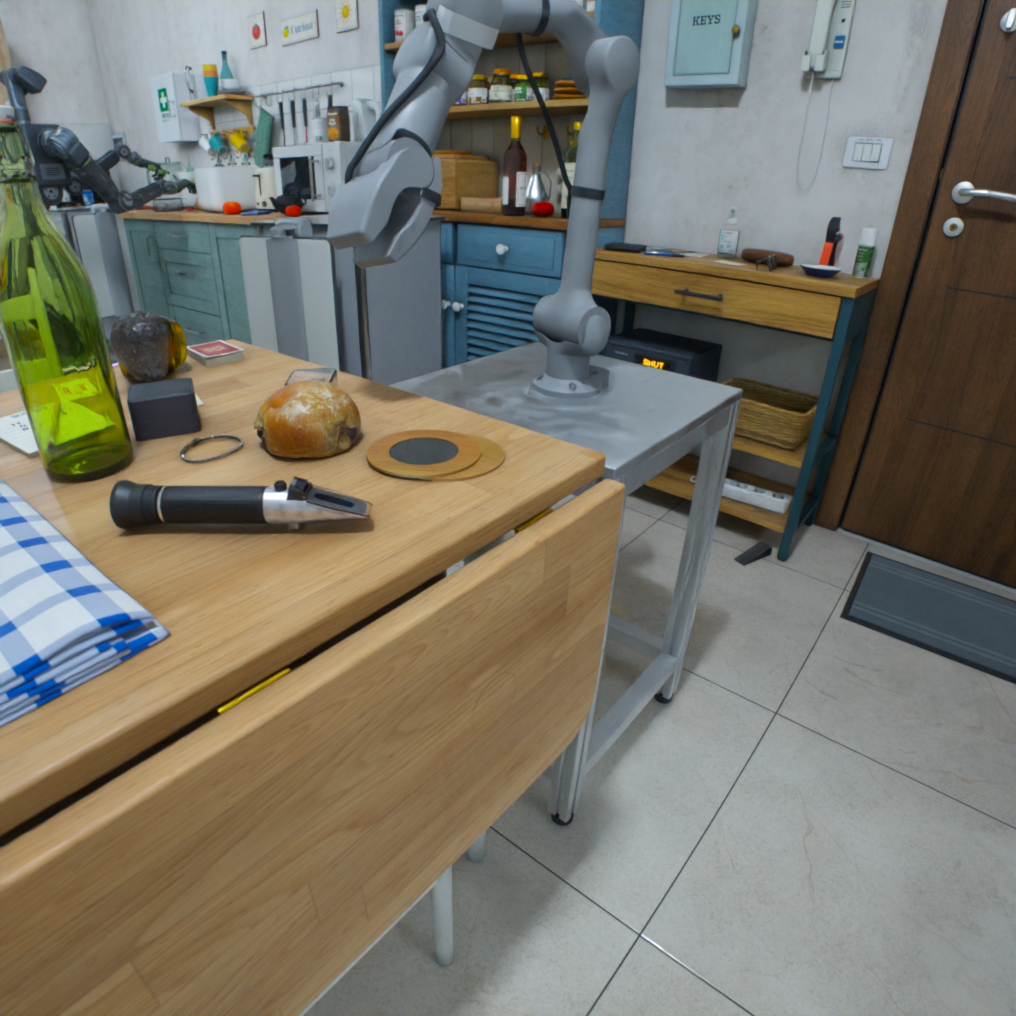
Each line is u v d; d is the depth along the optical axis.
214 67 2.998
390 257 0.631
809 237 1.737
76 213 3.258
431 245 1.982
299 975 0.468
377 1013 0.806
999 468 1.628
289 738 0.372
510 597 0.522
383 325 1.863
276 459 0.602
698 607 1.639
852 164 1.587
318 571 0.439
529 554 0.522
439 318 2.139
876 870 0.989
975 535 1.728
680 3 1.637
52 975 0.289
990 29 1.299
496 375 1.037
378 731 0.441
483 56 2.152
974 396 1.609
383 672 0.423
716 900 0.953
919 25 1.380
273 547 0.465
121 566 0.437
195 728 0.379
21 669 0.316
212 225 2.676
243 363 0.894
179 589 0.415
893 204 1.568
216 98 2.990
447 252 2.186
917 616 1.596
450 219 2.105
